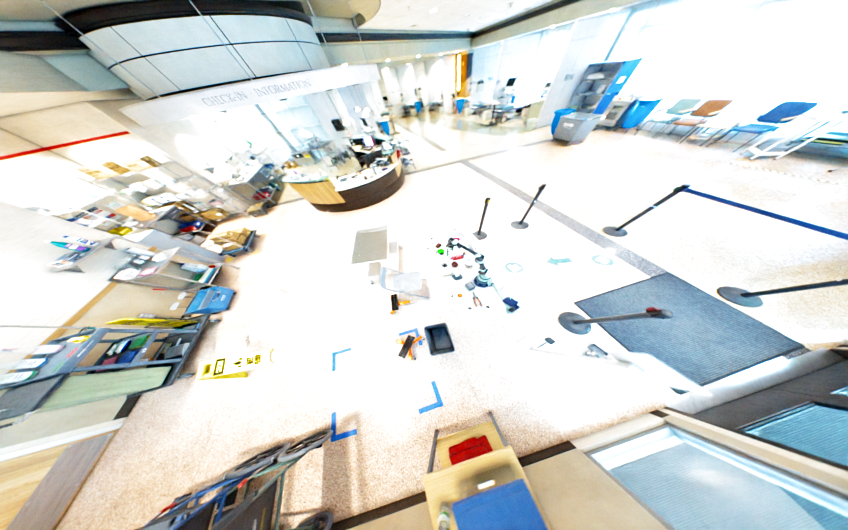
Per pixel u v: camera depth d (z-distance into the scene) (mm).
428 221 3576
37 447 1476
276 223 4394
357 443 1517
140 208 3806
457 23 5764
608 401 1483
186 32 2021
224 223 4796
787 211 2544
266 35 2372
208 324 2583
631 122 5063
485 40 7892
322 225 4031
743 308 1805
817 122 3051
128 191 3580
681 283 2052
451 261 1905
